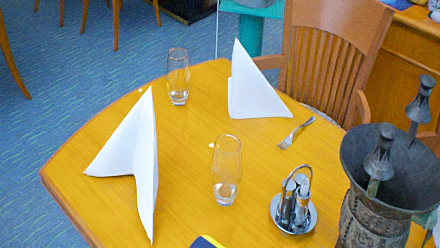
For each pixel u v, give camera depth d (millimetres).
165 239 904
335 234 941
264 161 1106
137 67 2965
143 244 891
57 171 1033
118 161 1005
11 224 1894
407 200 686
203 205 982
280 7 2099
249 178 1057
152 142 916
